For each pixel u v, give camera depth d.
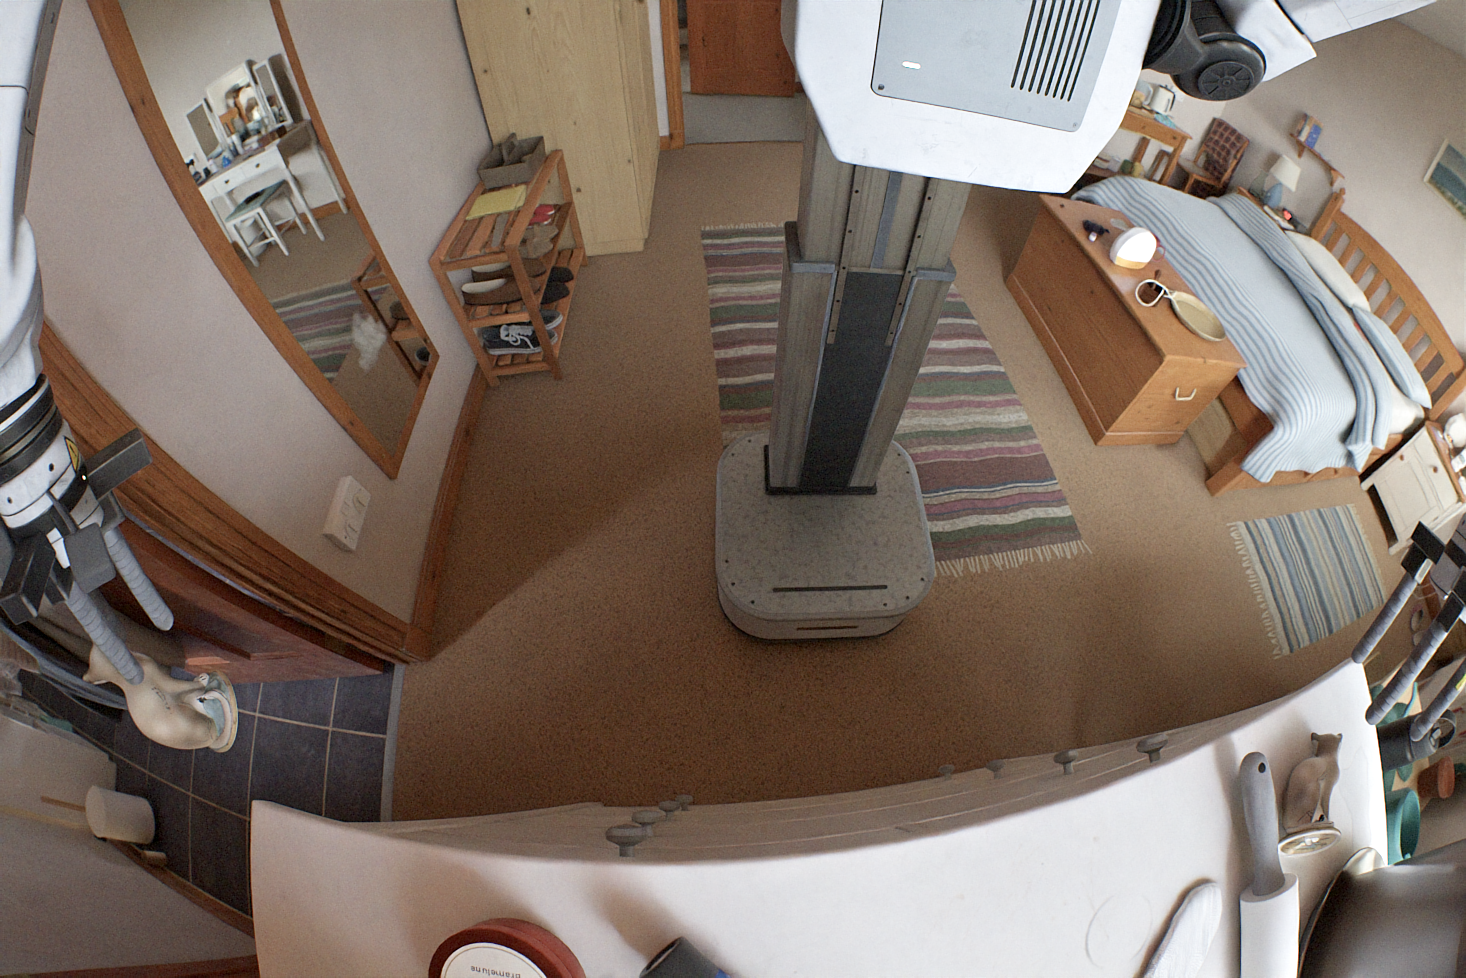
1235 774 0.257
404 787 1.037
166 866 0.718
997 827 0.263
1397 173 0.913
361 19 0.730
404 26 0.914
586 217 1.976
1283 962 0.126
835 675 1.228
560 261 1.975
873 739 1.142
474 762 1.089
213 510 0.572
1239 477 1.373
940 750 1.121
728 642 1.274
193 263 0.495
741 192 2.468
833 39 0.291
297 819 0.245
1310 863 0.193
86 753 0.704
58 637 0.399
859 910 0.242
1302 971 0.130
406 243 1.175
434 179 1.276
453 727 1.132
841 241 0.642
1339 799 0.216
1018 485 1.517
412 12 0.924
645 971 0.204
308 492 0.841
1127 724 1.115
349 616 0.924
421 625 1.212
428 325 1.334
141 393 0.426
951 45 0.271
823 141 0.519
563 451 1.580
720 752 1.130
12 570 0.075
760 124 3.057
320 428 0.882
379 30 0.816
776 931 0.236
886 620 1.078
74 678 0.413
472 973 0.187
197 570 0.620
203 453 0.565
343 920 0.212
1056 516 1.457
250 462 0.679
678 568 1.379
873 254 0.655
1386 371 1.238
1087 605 1.305
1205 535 1.416
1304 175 1.670
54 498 0.098
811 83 0.326
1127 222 1.638
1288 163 1.675
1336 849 0.189
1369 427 0.982
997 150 0.341
